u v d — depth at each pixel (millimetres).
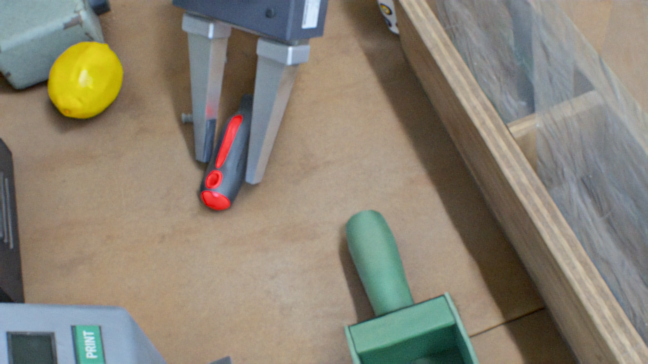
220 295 574
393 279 514
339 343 533
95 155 682
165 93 709
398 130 631
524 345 507
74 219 644
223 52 616
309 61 696
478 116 523
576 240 456
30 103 738
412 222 578
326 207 601
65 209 652
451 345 508
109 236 627
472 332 519
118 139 687
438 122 627
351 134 638
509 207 511
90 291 599
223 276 583
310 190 613
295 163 632
